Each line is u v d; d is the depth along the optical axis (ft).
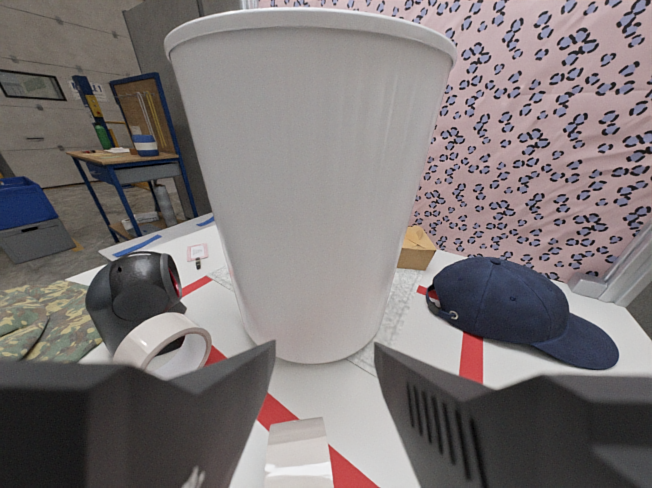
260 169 0.564
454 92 1.561
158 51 6.092
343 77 0.456
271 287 0.782
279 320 0.866
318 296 0.776
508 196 1.629
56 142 13.124
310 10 0.394
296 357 0.975
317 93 0.465
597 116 1.264
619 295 1.443
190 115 0.622
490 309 1.119
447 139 1.692
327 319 0.845
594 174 1.358
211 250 1.982
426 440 0.195
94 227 8.646
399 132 0.560
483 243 1.844
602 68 1.191
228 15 0.416
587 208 1.432
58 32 12.105
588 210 1.433
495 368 1.054
